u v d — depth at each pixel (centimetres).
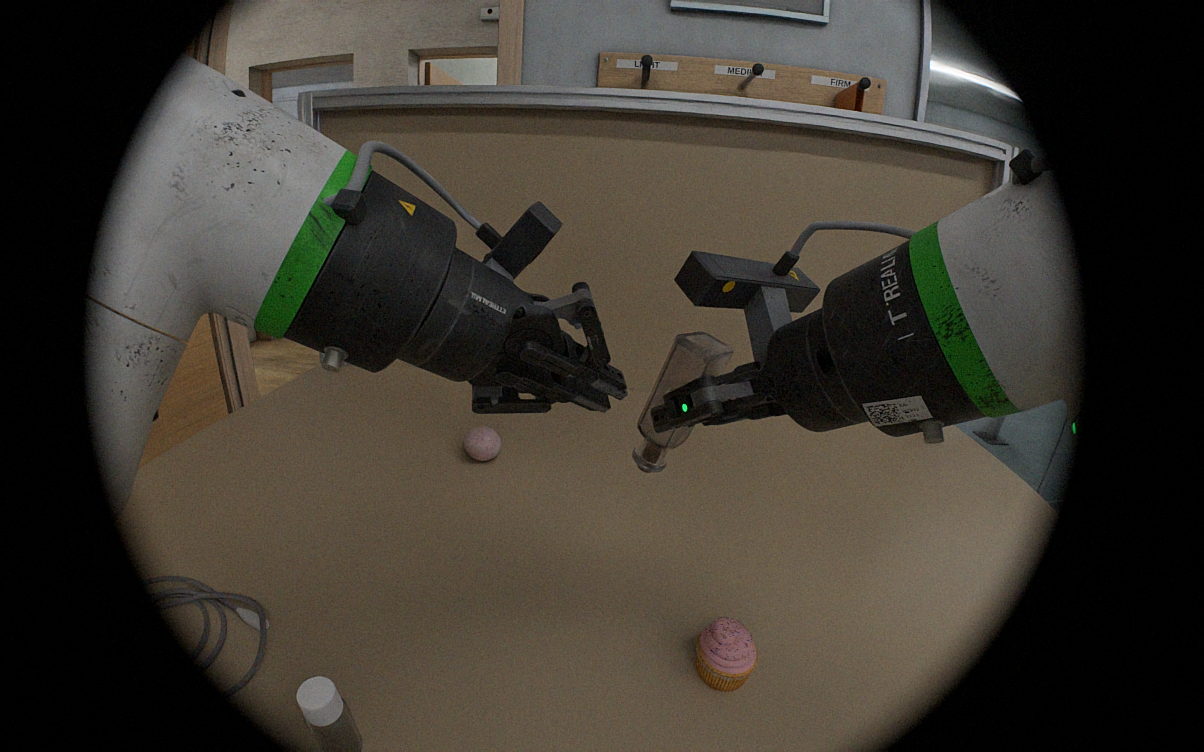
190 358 140.1
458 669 40.2
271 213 16.4
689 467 78.1
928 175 87.5
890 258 20.7
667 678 40.7
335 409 89.8
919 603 49.0
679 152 92.2
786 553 58.3
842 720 35.5
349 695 36.0
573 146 93.9
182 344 17.4
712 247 97.7
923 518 65.5
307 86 693.5
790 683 40.0
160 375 16.2
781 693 38.9
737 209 94.6
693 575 54.1
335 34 259.3
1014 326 14.9
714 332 103.8
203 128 14.6
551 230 30.4
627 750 33.8
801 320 26.4
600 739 34.7
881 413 20.9
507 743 33.8
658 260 99.8
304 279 17.8
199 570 46.2
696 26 107.3
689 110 85.8
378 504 62.9
